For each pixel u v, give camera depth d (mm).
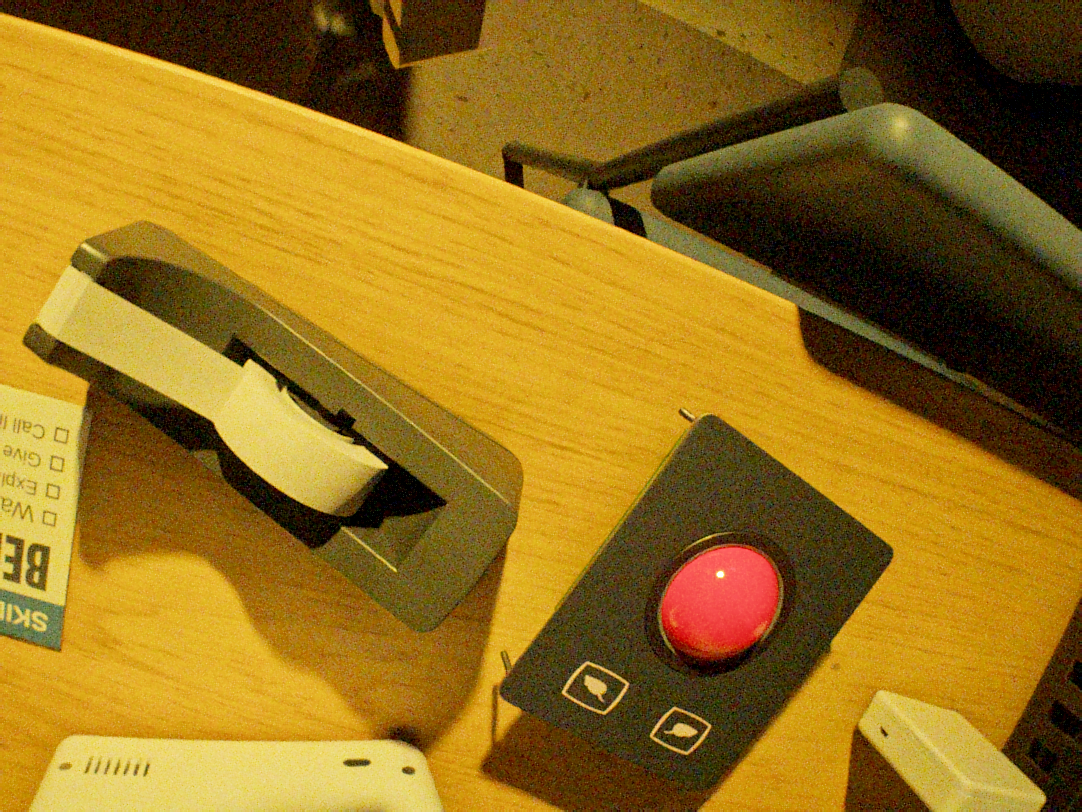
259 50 932
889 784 411
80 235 277
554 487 332
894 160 262
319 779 310
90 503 301
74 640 312
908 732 355
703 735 324
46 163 268
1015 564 389
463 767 358
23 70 258
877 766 405
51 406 287
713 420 290
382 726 346
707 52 1025
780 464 299
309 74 950
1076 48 889
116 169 274
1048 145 1145
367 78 964
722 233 442
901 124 259
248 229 288
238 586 319
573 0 981
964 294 352
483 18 91
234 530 314
